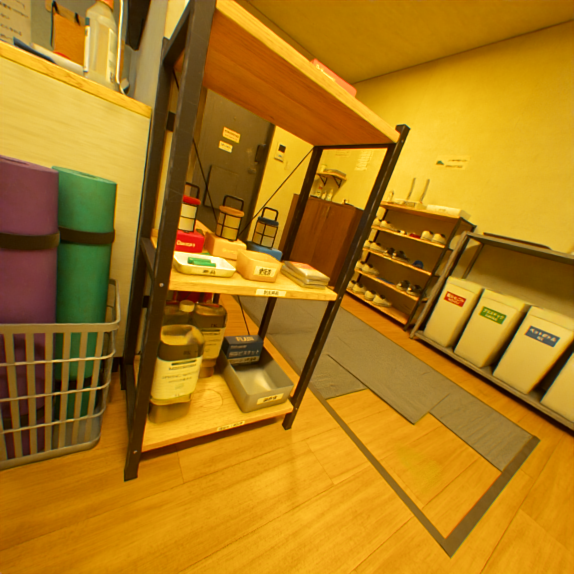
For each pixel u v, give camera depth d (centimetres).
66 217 49.5
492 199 201.0
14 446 53.1
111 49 57.4
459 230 218.4
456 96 227.2
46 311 48.1
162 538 50.6
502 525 75.6
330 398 106.3
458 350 182.7
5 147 52.4
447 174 229.1
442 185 231.9
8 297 42.7
